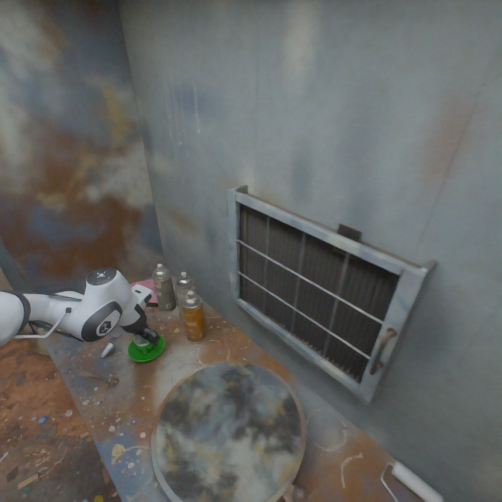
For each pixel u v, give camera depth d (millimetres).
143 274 1314
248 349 1022
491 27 354
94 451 1509
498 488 582
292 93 568
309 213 652
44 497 1360
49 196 936
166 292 1101
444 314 521
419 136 444
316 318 743
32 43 775
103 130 966
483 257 446
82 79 874
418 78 419
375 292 575
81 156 953
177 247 1208
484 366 508
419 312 554
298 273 671
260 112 641
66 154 922
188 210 1028
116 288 741
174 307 1166
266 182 709
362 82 472
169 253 1291
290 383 919
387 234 540
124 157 1048
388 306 574
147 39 825
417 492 680
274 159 664
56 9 782
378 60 445
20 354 1974
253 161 713
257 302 906
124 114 991
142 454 746
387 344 558
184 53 740
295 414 762
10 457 1487
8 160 834
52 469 1445
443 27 382
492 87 370
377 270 562
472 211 433
